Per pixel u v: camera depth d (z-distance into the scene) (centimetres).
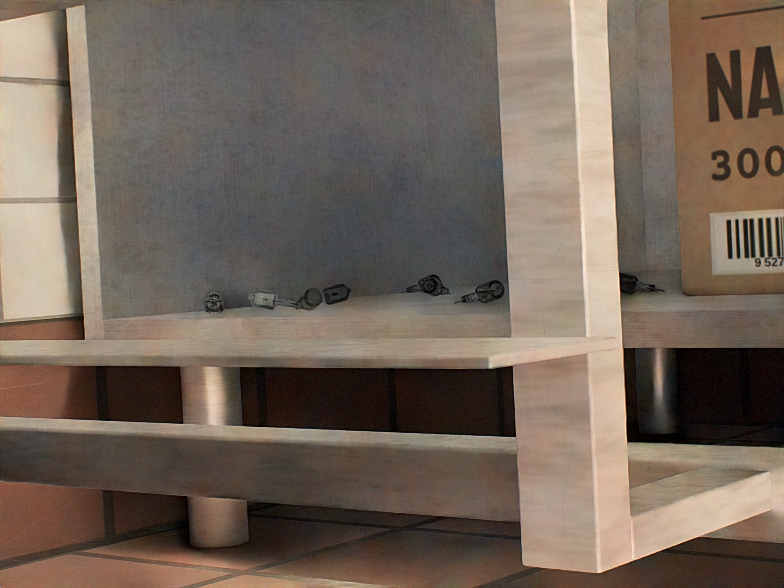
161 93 105.9
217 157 109.9
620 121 152.1
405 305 99.6
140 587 91.7
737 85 88.8
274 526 109.6
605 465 41.4
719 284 90.2
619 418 42.0
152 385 109.9
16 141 101.3
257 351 42.0
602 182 41.6
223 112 110.4
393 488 57.9
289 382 120.7
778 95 87.3
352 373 126.5
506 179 42.1
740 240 89.2
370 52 123.0
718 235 90.0
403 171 125.9
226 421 102.9
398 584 88.9
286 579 91.8
